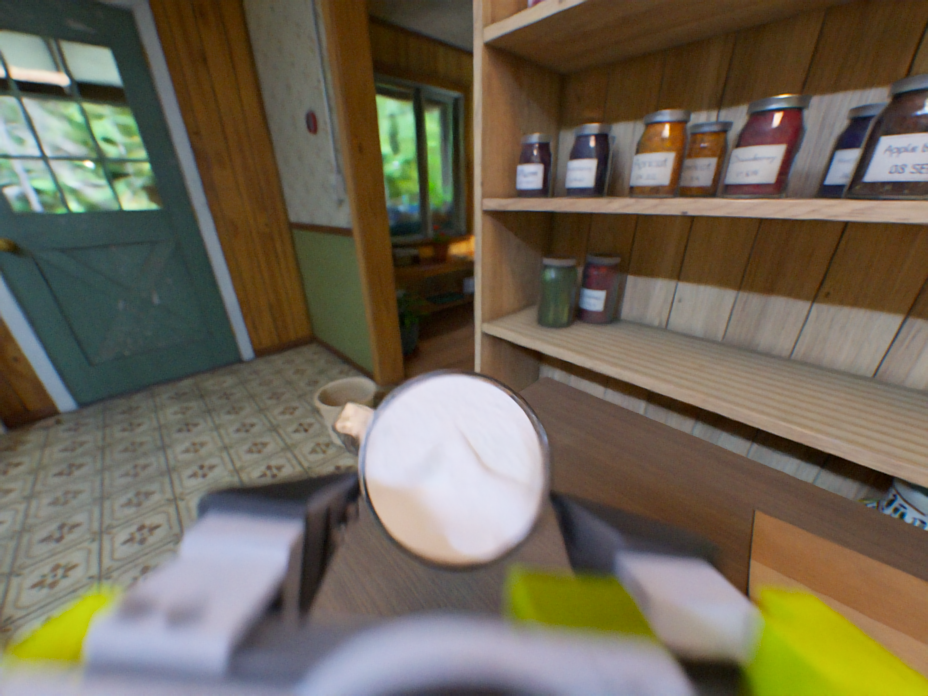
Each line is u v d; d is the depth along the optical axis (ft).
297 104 6.164
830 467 2.269
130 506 4.454
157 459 5.271
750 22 1.862
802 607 0.233
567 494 0.443
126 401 6.814
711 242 2.371
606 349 2.407
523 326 2.847
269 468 5.082
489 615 0.981
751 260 2.244
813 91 1.827
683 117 1.680
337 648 0.192
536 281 3.318
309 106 5.875
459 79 10.293
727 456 1.562
